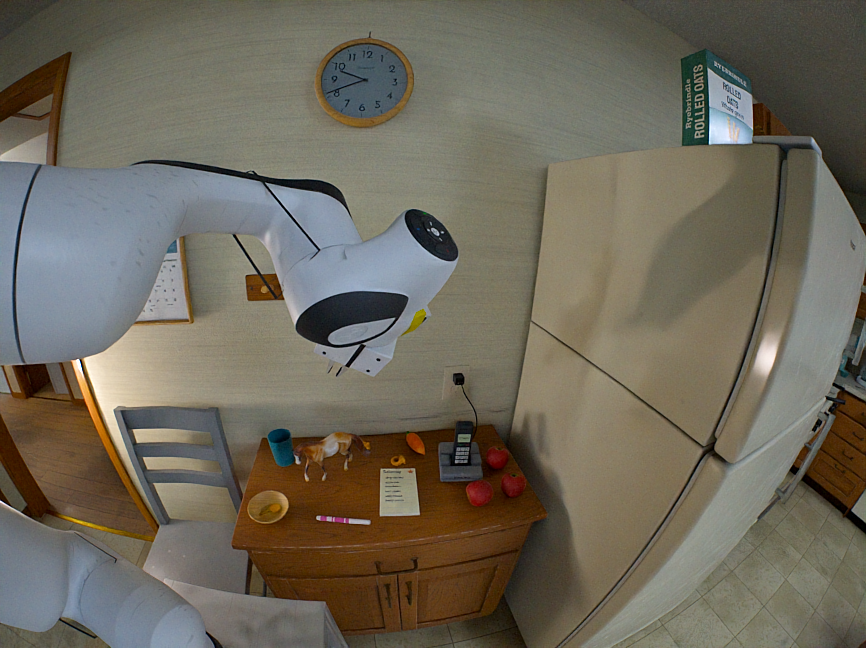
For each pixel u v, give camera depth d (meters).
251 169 0.694
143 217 0.123
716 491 0.373
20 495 0.689
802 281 0.257
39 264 0.069
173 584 0.420
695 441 0.433
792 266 0.267
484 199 0.872
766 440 0.378
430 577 0.778
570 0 0.678
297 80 0.638
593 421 0.705
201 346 0.811
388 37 0.647
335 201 0.310
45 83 0.333
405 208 0.832
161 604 0.169
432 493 0.821
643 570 0.485
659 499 0.487
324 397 0.963
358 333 0.310
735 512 0.493
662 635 0.836
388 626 0.872
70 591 0.116
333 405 0.980
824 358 0.392
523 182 0.879
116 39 0.393
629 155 0.544
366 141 0.745
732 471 0.363
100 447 1.488
